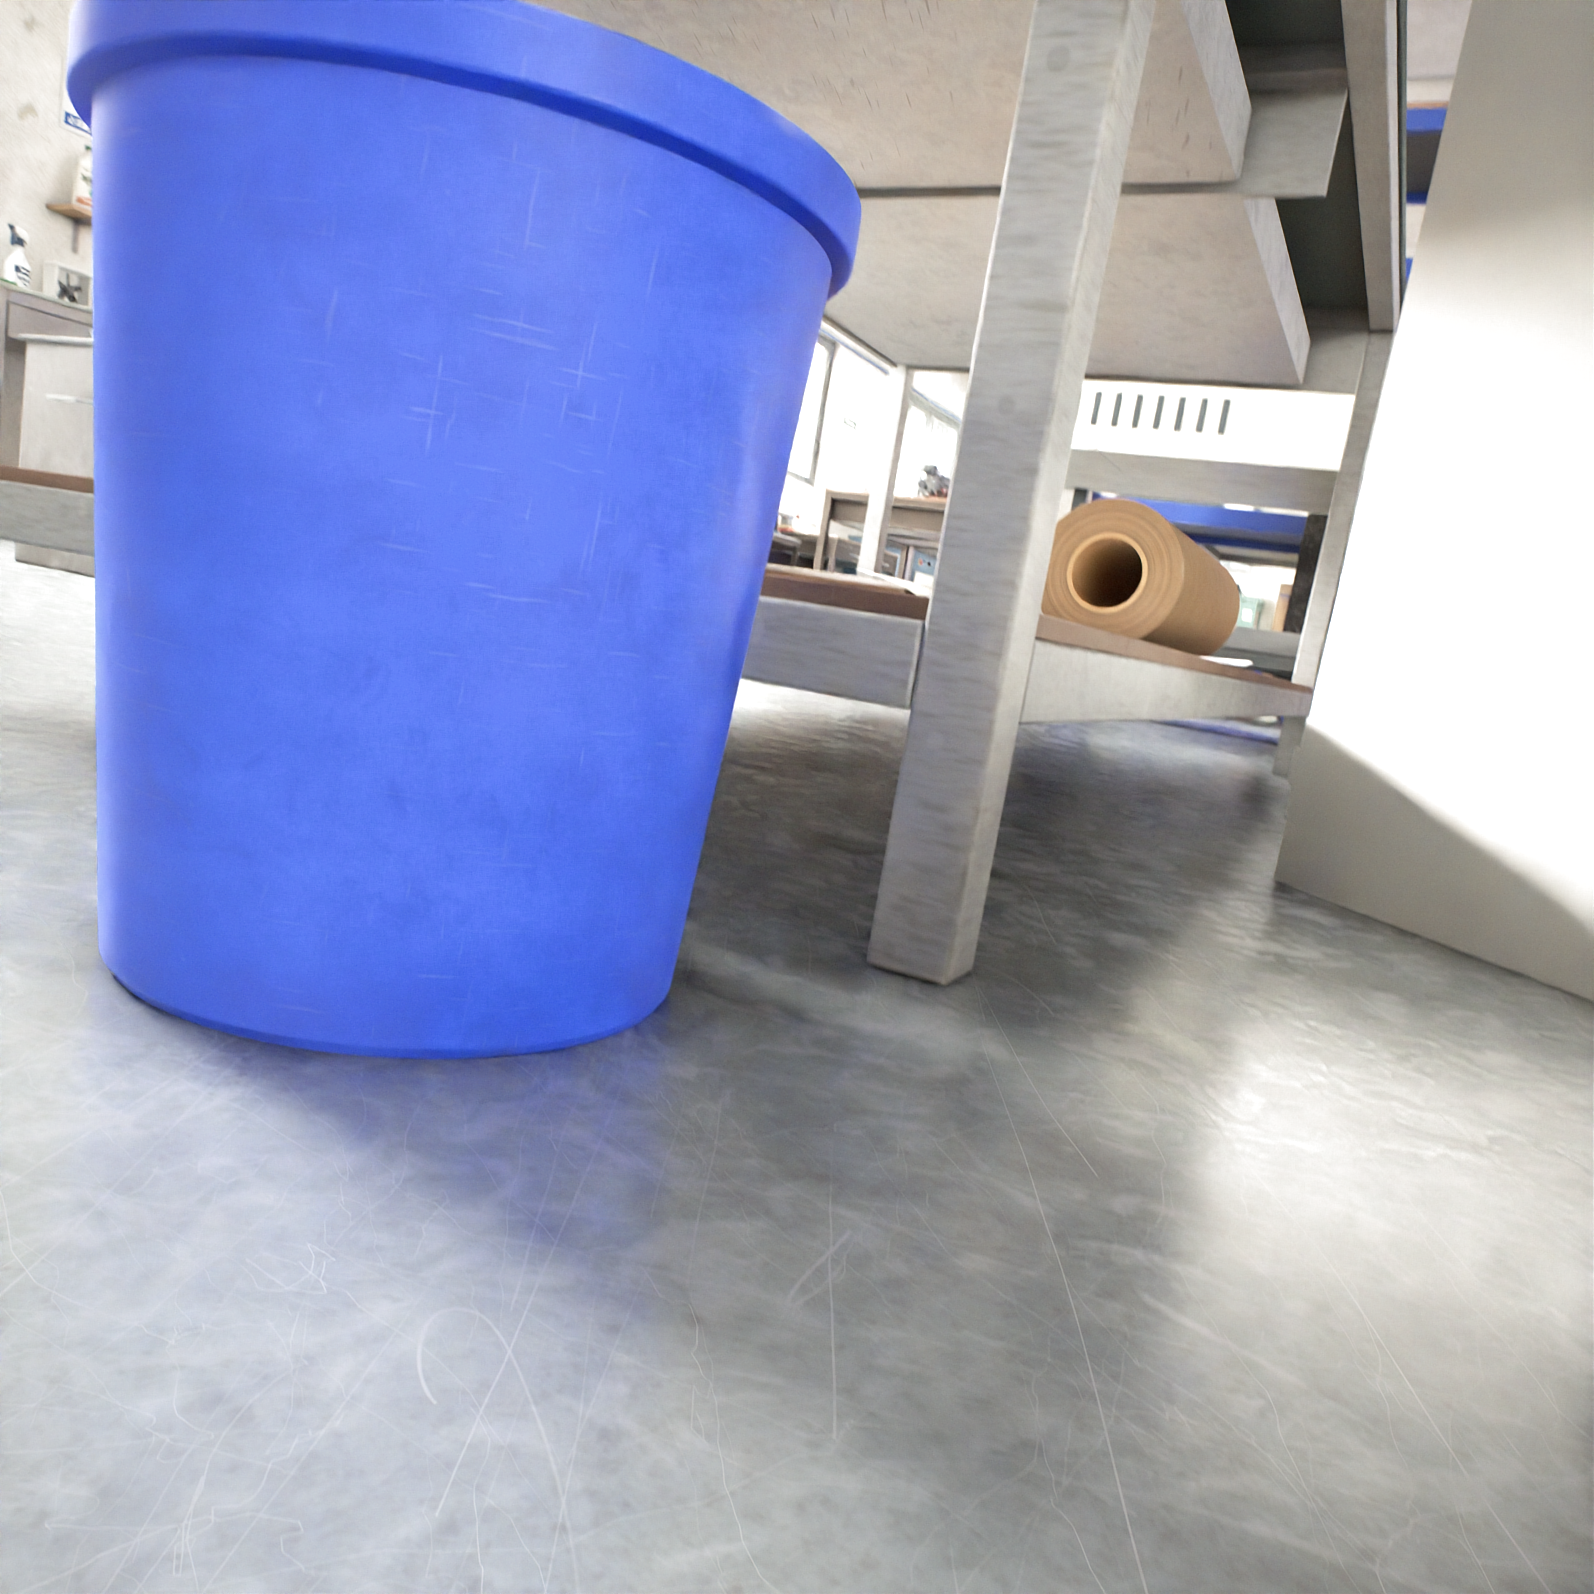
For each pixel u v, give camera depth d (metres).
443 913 0.366
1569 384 0.797
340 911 0.360
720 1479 0.217
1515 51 0.868
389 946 0.365
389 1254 0.271
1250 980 0.651
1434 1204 0.391
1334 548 2.212
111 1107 0.317
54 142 4.532
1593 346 0.783
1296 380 2.172
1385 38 1.211
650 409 0.354
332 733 0.348
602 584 0.361
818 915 0.643
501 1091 0.364
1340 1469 0.248
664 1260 0.286
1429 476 0.901
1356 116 1.380
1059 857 0.953
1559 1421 0.278
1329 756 0.967
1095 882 0.869
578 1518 0.203
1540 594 0.800
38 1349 0.223
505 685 0.355
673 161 0.336
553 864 0.378
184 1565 0.182
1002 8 1.068
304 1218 0.279
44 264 4.502
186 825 0.364
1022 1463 0.235
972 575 0.527
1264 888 0.961
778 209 0.367
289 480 0.334
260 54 0.313
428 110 0.312
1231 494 3.351
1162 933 0.734
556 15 0.308
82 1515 0.188
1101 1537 0.218
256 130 0.317
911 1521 0.215
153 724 0.364
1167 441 2.924
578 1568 0.193
